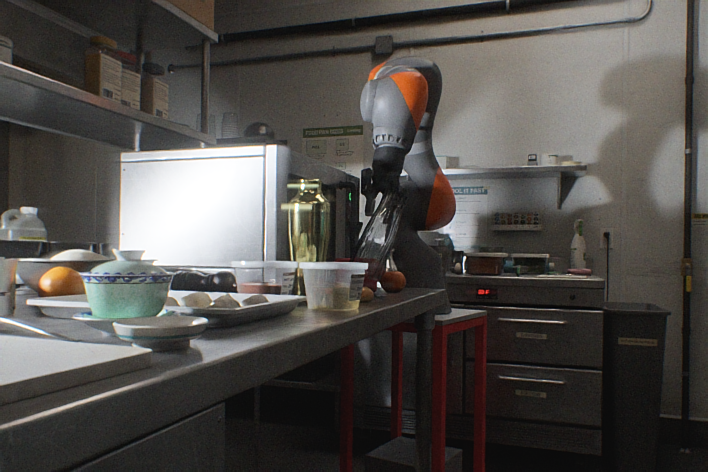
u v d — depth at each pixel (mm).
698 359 2977
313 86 3666
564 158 3188
